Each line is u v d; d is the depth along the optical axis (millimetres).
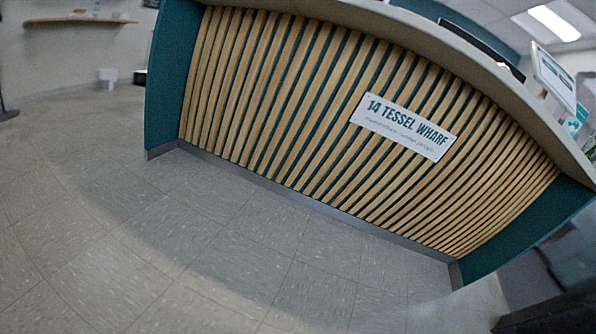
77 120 1098
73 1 831
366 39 485
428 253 768
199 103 886
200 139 998
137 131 1180
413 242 785
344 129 694
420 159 595
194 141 1023
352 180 763
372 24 377
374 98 576
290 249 708
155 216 683
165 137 980
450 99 449
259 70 711
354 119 641
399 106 549
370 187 758
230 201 868
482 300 438
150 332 318
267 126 805
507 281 529
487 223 519
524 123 275
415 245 787
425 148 568
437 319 404
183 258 568
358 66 545
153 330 327
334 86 615
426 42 314
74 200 605
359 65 542
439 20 407
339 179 786
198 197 837
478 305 414
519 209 400
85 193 655
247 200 902
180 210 746
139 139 1106
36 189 558
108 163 849
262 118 796
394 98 558
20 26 593
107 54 1586
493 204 481
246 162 962
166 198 779
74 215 552
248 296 501
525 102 186
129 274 457
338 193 840
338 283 596
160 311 387
